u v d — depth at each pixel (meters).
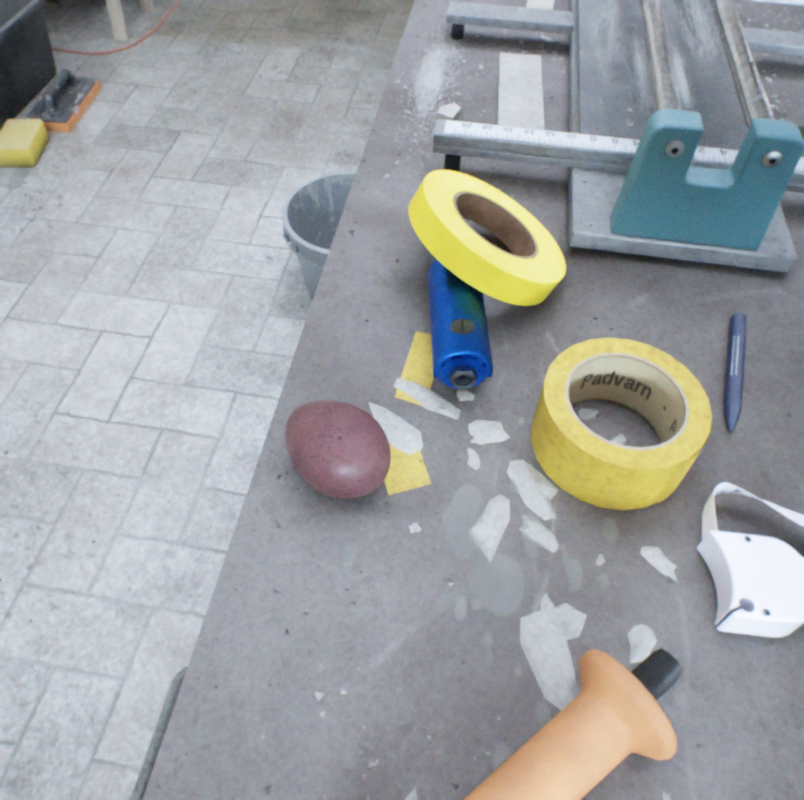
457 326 0.486
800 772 0.359
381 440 0.426
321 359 0.531
